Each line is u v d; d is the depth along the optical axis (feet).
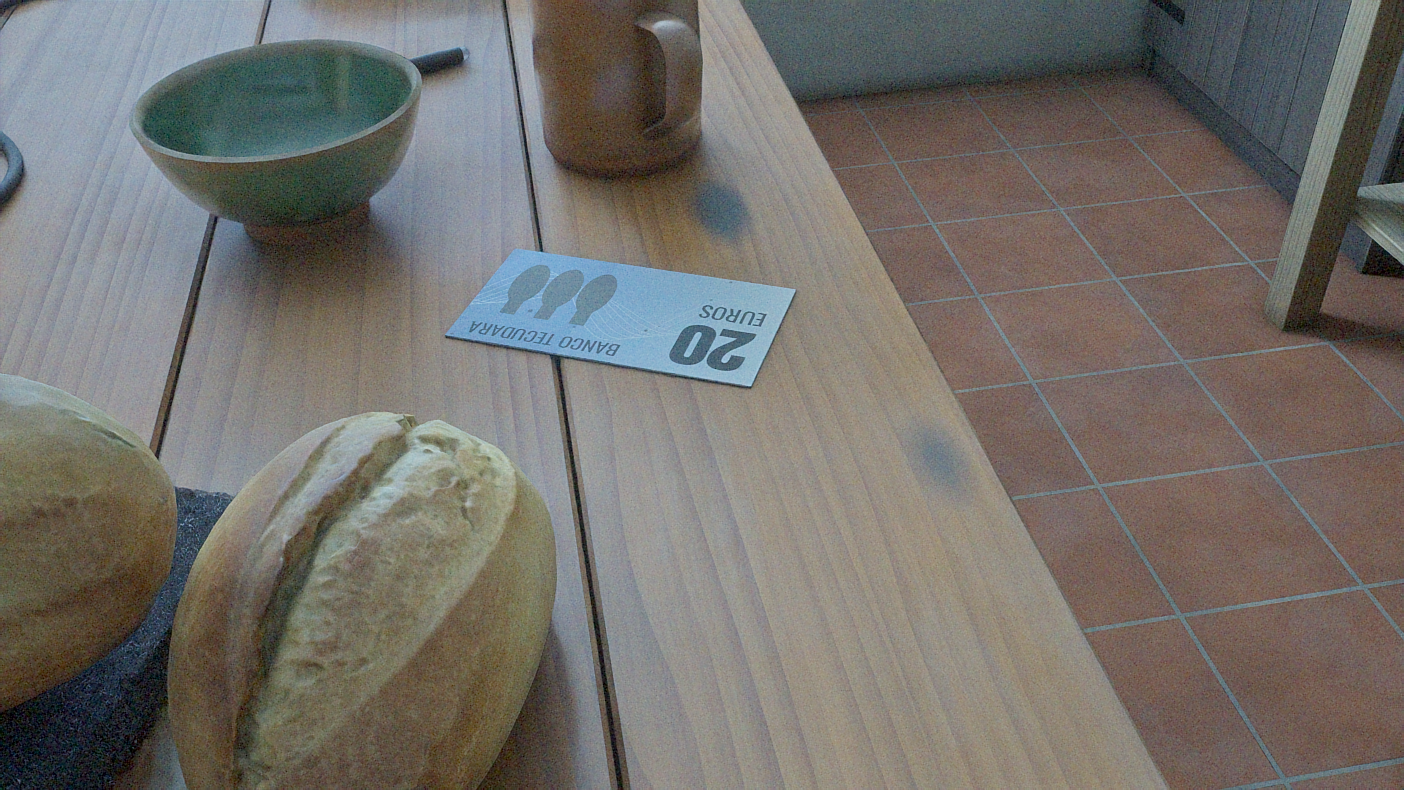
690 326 1.765
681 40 1.898
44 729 1.188
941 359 6.783
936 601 1.358
